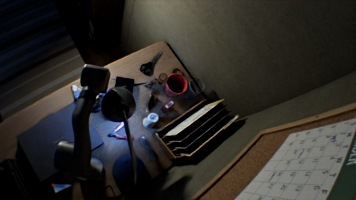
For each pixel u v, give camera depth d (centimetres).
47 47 155.8
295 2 47.5
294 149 32.1
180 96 101.8
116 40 172.5
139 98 94.0
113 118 59.2
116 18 142.6
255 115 79.9
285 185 24.7
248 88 80.3
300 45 52.9
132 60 99.8
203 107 93.7
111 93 59.4
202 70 100.0
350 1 35.2
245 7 62.0
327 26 43.4
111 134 83.0
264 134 49.7
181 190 52.8
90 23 146.3
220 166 52.5
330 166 20.9
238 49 74.3
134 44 153.9
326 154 23.8
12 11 152.7
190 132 75.0
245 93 83.1
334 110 31.8
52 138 71.4
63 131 74.1
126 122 50.2
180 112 98.7
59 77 151.5
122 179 76.6
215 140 86.1
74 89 77.6
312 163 24.6
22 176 56.4
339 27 40.7
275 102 71.7
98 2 114.0
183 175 65.9
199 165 65.8
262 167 34.7
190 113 99.2
